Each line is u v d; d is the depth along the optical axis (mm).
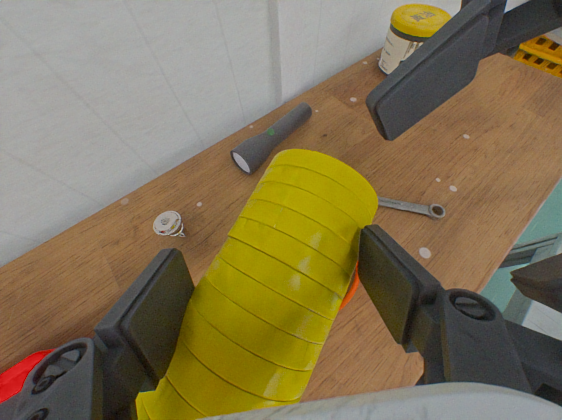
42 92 214
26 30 183
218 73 319
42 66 202
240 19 287
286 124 322
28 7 176
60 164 266
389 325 76
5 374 167
